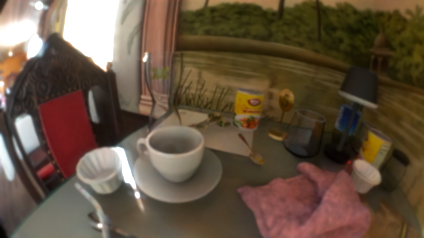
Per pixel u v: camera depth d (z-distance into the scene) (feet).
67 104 0.801
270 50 1.645
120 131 1.508
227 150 0.998
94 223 0.341
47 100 0.612
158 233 0.430
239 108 1.261
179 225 0.485
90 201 0.422
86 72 0.978
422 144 0.357
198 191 0.588
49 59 0.552
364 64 1.290
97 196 0.493
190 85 2.081
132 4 1.776
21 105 0.344
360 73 0.658
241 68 1.822
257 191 0.565
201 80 2.014
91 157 0.566
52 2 2.096
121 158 0.589
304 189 0.662
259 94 1.226
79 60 0.864
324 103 1.680
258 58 1.721
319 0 1.188
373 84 0.601
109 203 0.486
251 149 0.997
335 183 0.544
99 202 0.468
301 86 1.699
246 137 1.190
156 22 1.833
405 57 0.569
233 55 1.785
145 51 2.053
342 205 0.404
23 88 0.344
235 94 1.968
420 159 0.349
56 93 0.696
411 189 0.360
